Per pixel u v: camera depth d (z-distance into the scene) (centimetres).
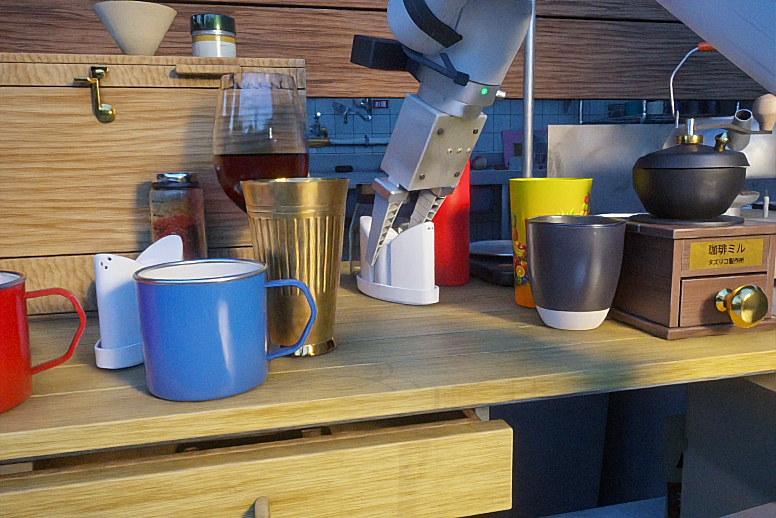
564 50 106.0
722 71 114.0
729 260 50.2
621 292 55.8
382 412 39.6
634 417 140.4
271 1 93.5
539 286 52.8
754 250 50.7
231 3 92.8
